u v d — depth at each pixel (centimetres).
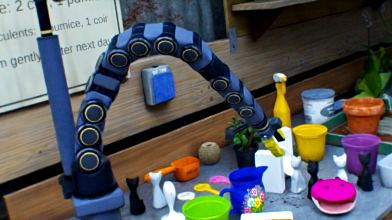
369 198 131.2
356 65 250.4
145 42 97.5
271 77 205.0
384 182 135.9
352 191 122.0
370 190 134.7
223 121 182.8
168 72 157.3
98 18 141.3
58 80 112.4
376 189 135.8
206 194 146.1
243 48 190.3
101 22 142.2
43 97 132.0
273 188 141.2
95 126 106.5
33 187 131.5
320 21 226.7
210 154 166.8
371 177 134.4
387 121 190.6
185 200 143.7
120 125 153.1
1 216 140.1
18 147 130.0
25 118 130.5
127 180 136.2
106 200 108.8
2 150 126.9
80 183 108.3
